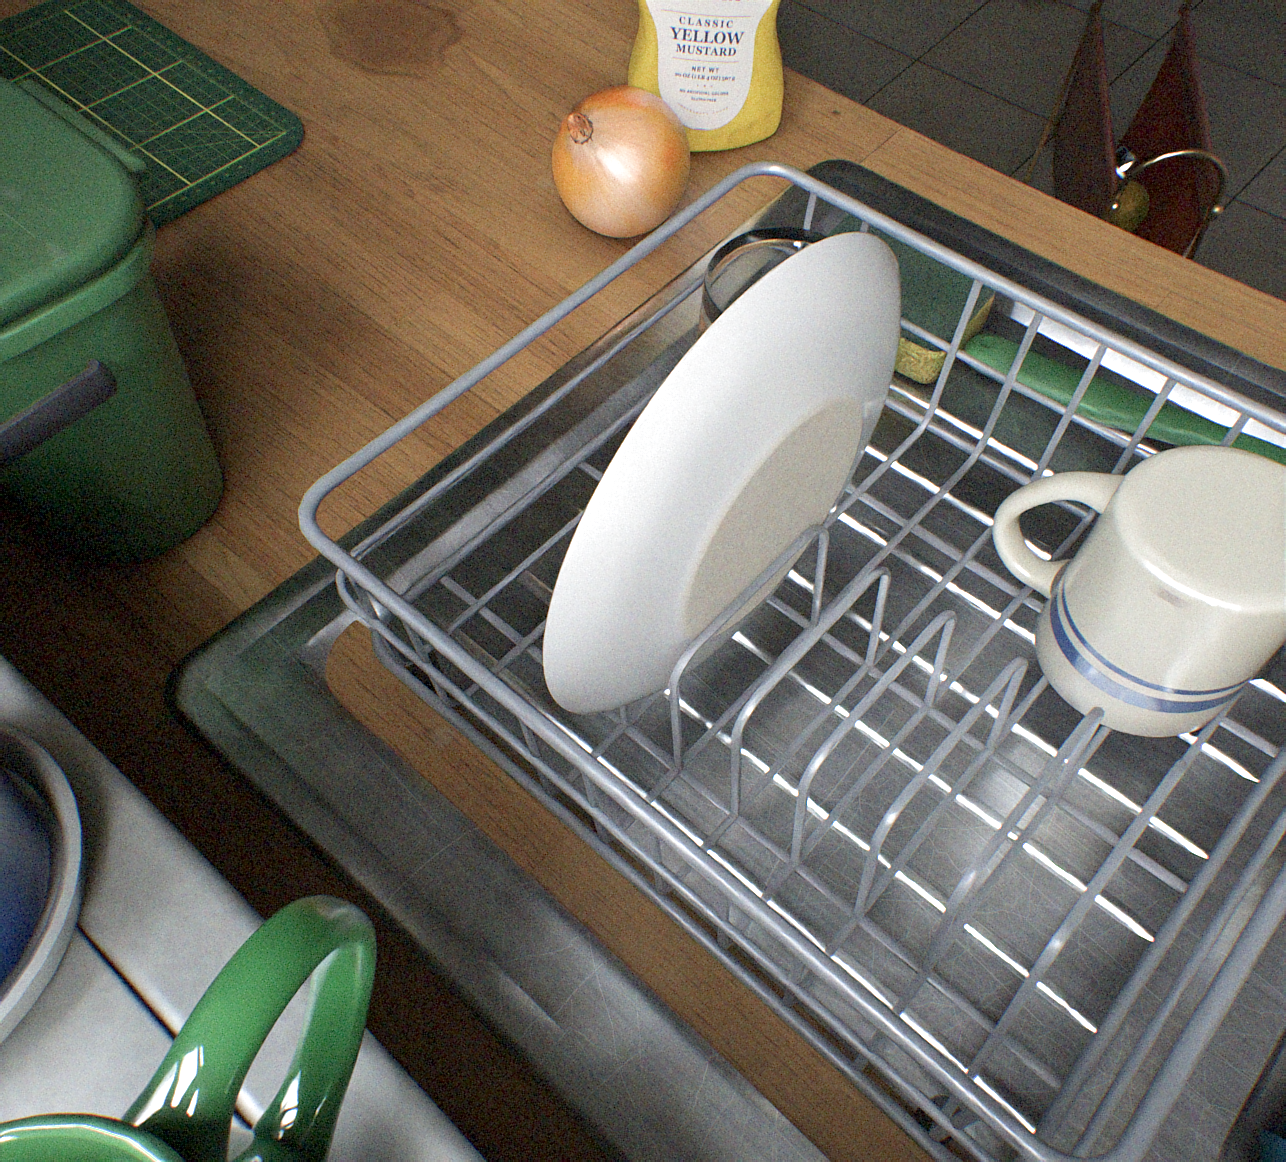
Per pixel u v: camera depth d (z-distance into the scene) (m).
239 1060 0.183
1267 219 2.045
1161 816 0.476
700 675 0.515
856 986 0.324
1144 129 1.906
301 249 0.667
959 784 0.457
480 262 0.662
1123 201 1.795
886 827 0.373
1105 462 0.583
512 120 0.734
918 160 0.711
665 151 0.620
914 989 0.413
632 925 0.449
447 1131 0.261
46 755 0.293
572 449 0.587
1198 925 0.454
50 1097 0.266
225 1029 0.184
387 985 0.437
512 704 0.374
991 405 0.605
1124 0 2.411
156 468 0.506
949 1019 0.434
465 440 0.588
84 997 0.277
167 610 0.530
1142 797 0.483
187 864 0.294
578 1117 0.410
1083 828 0.475
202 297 0.644
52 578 0.540
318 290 0.648
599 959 0.439
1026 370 0.594
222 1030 0.184
